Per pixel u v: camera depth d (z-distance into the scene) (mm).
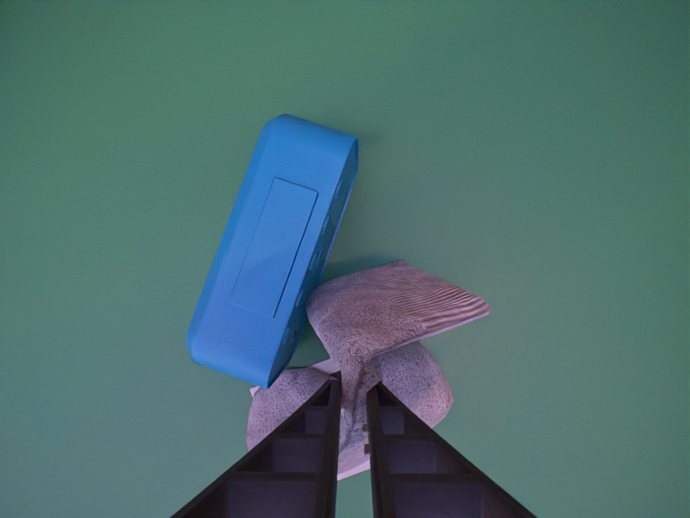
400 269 192
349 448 125
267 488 73
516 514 64
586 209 238
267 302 163
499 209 240
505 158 242
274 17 255
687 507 224
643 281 233
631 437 228
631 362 231
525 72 245
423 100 247
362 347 120
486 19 248
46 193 254
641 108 240
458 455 81
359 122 248
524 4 248
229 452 238
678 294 232
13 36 263
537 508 228
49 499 241
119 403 243
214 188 249
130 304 247
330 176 167
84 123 256
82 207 253
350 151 182
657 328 231
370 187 245
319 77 251
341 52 251
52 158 256
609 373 231
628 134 239
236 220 168
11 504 242
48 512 241
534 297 236
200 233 248
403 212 243
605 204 237
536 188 240
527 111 243
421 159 244
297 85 251
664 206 236
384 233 242
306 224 164
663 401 228
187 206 249
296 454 88
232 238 167
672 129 238
